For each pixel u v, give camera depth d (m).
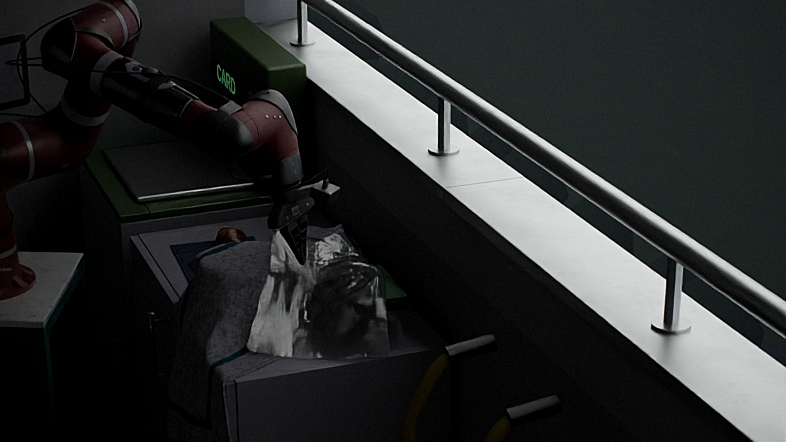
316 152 3.827
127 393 3.945
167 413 3.558
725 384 2.316
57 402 4.423
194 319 3.210
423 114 3.512
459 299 3.109
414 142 3.335
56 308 3.526
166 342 3.459
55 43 3.096
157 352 3.568
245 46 3.909
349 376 3.088
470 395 3.122
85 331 3.804
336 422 3.112
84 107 3.388
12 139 3.389
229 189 3.863
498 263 2.912
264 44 3.925
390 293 3.160
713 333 2.477
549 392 2.779
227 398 3.008
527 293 2.811
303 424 3.087
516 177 3.137
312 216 3.799
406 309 3.309
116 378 4.066
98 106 3.391
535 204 3.000
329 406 3.094
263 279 3.180
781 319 2.178
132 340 3.836
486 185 3.095
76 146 3.469
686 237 2.429
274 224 3.102
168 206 3.775
